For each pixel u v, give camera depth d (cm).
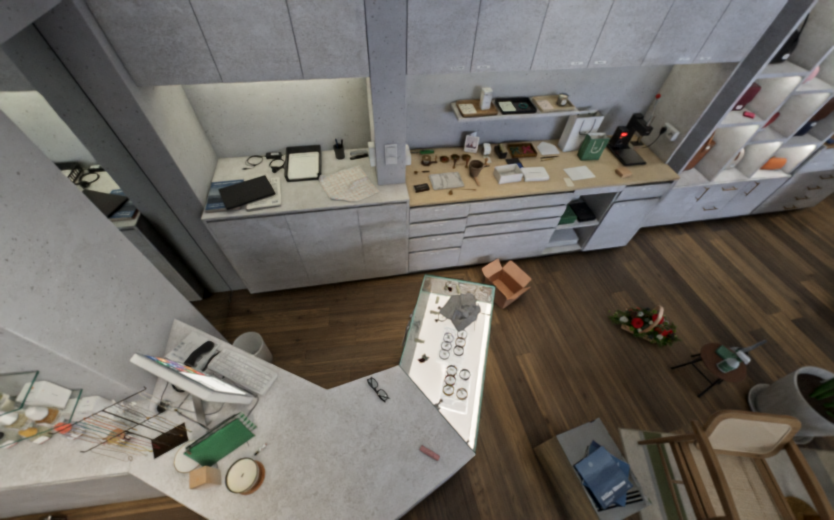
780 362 275.6
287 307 288.2
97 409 137.8
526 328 285.2
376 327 280.1
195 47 159.4
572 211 298.8
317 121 246.6
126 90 161.9
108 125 171.9
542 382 257.7
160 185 204.4
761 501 185.0
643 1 179.7
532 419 241.1
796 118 286.2
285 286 288.1
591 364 268.0
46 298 108.5
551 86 258.9
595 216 300.2
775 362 275.5
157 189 206.1
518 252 312.8
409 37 172.7
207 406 149.8
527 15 174.7
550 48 190.1
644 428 240.4
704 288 318.5
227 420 132.6
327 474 136.1
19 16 111.1
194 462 136.4
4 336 98.3
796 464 179.8
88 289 124.8
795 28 214.3
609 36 190.9
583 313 296.4
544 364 266.5
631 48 198.7
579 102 274.4
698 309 303.8
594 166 275.9
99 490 158.7
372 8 160.1
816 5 235.0
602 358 271.5
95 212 132.5
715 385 261.7
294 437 143.7
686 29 195.8
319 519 127.2
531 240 301.6
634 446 232.5
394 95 194.7
